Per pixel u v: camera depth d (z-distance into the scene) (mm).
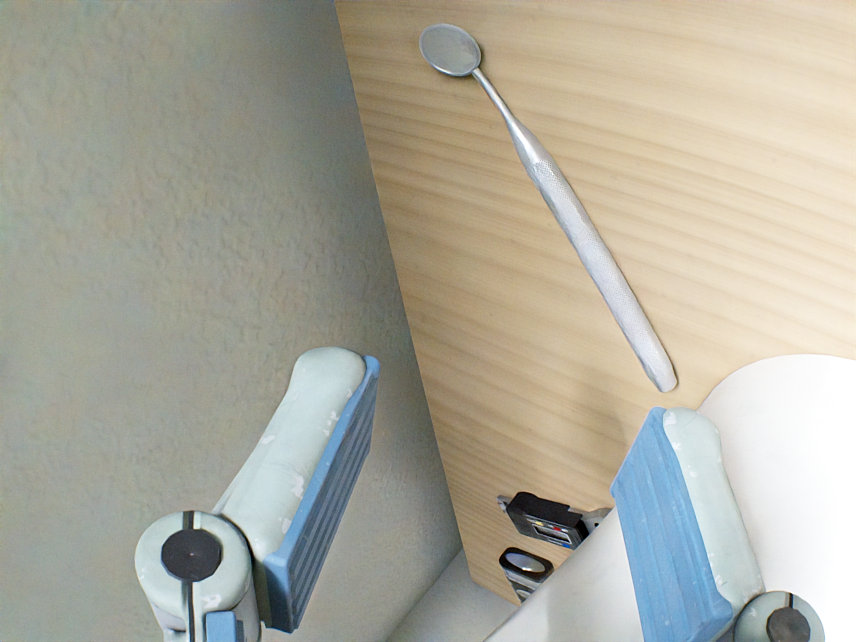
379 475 477
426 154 282
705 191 206
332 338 382
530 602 200
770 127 175
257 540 76
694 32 172
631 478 110
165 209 261
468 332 349
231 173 284
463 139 262
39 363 231
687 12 169
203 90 255
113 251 246
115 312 256
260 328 332
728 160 192
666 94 192
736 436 201
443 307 349
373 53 261
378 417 450
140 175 245
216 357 313
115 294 254
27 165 201
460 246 308
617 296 242
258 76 275
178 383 298
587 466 359
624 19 184
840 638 129
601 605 173
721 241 214
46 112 200
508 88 231
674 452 100
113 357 262
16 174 199
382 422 456
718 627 77
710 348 248
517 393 357
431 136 273
